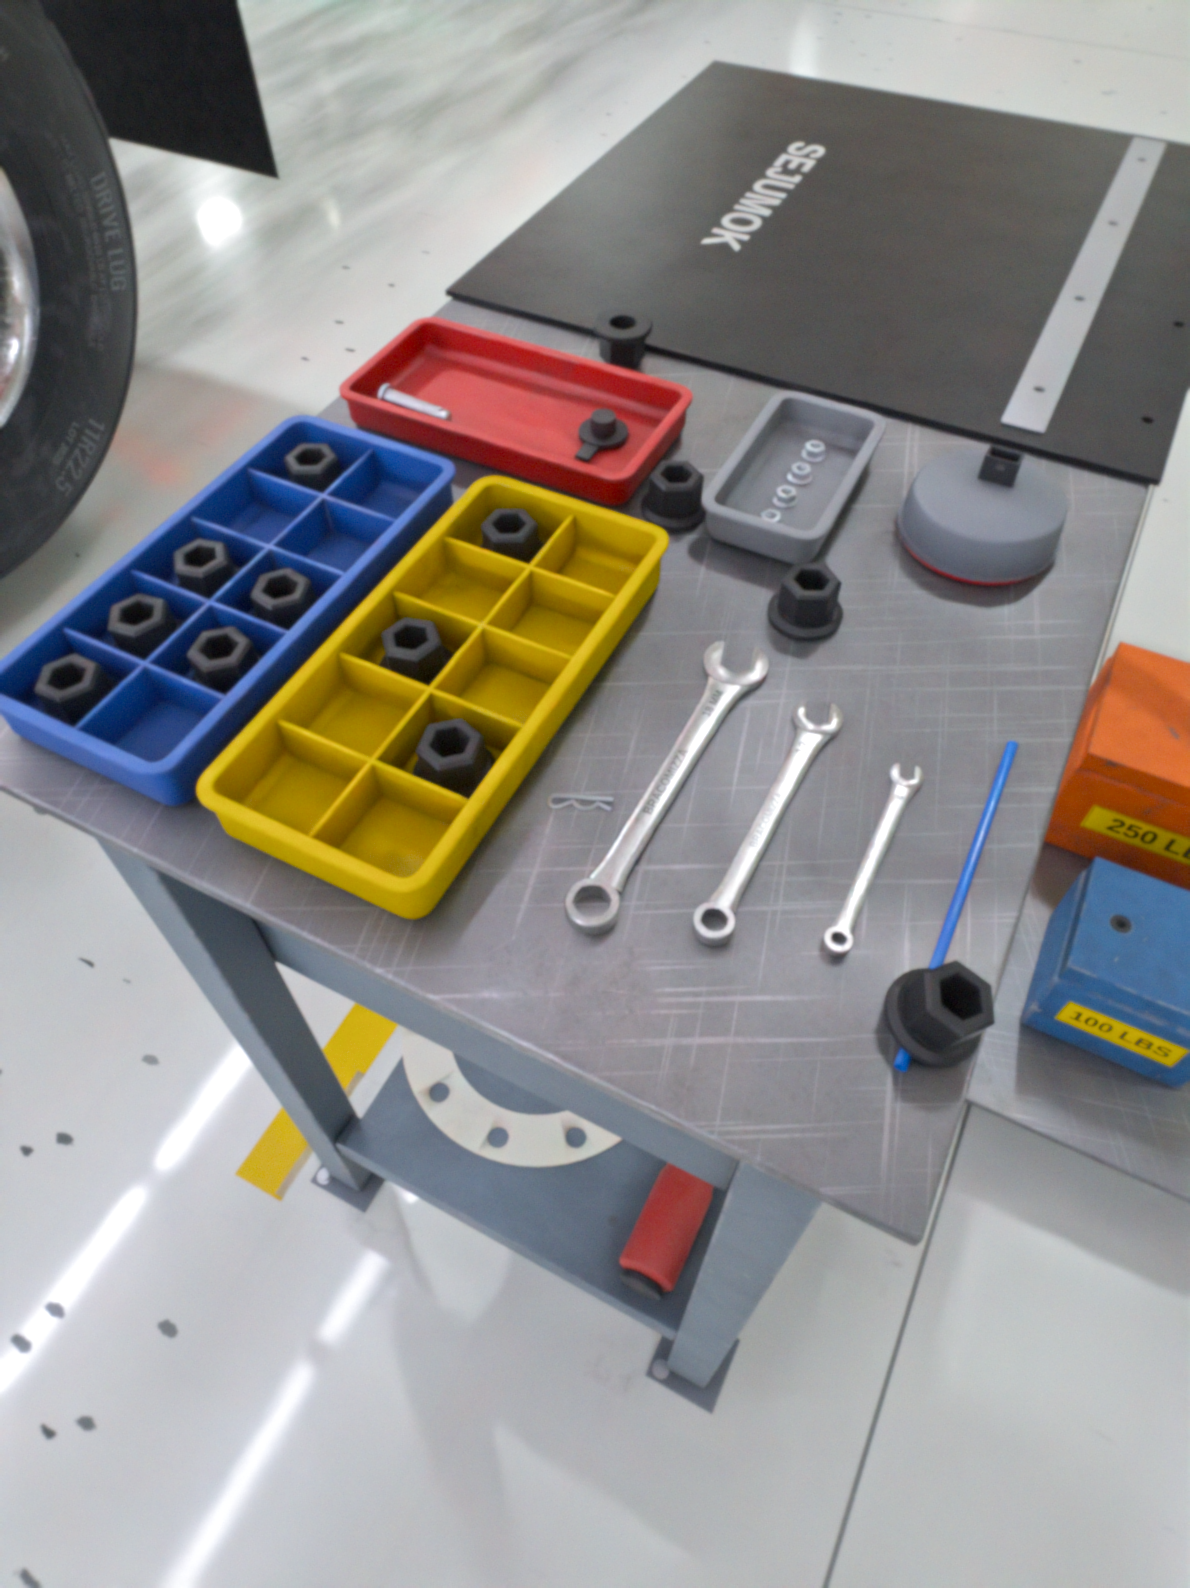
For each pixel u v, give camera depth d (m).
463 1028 0.798
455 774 0.556
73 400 1.817
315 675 0.589
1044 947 1.368
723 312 0.882
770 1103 0.474
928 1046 0.476
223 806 0.528
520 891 0.543
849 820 0.569
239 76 2.029
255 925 0.857
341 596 0.628
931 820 0.568
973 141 1.086
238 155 2.167
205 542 0.660
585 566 0.689
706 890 0.542
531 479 0.748
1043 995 1.267
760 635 0.656
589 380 0.802
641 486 0.749
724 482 0.704
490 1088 1.196
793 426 0.780
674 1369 1.174
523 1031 0.496
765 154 1.071
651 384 0.778
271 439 0.720
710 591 0.681
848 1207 0.448
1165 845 1.396
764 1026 0.496
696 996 0.506
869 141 1.088
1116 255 0.930
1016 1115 1.263
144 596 0.630
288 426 0.730
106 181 1.723
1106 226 0.964
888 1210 0.445
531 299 0.898
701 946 0.523
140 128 2.236
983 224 0.974
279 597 0.653
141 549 0.650
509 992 0.508
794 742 0.596
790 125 1.114
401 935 0.528
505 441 0.733
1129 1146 1.239
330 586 0.658
